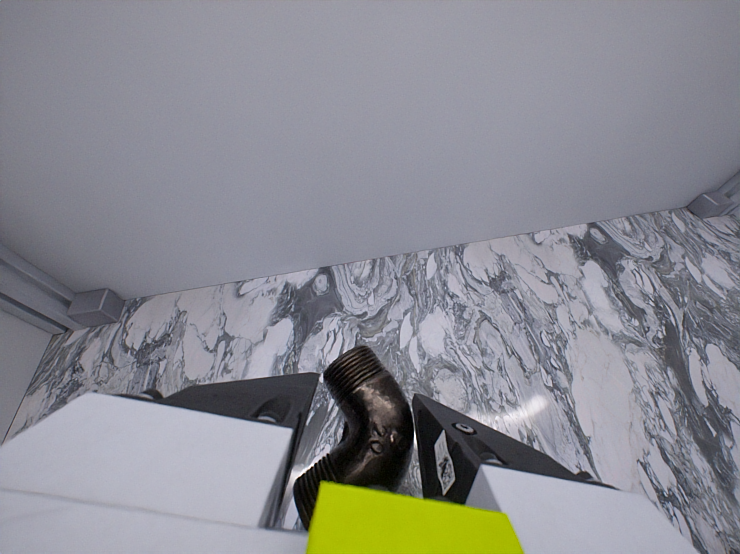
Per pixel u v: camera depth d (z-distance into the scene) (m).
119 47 0.215
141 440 0.051
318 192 0.356
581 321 0.423
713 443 0.332
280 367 0.372
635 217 0.565
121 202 0.308
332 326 0.408
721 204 0.540
